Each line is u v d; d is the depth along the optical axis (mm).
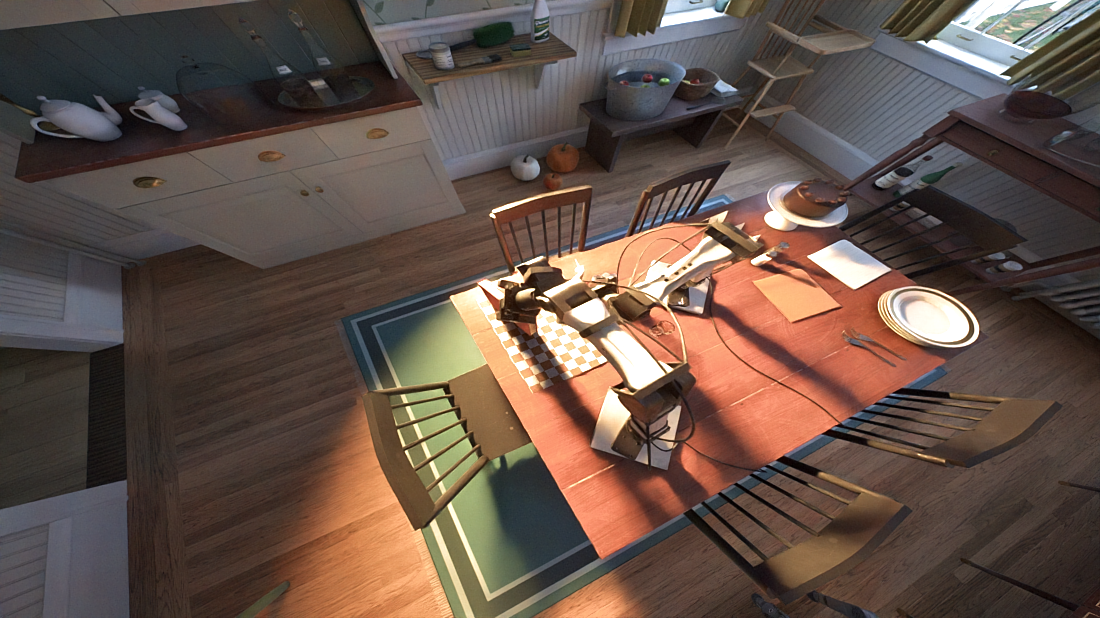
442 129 1739
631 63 1756
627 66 1763
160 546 1155
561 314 421
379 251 1823
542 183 2135
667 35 1729
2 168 1164
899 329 844
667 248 992
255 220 1408
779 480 1315
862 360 829
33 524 995
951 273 1864
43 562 981
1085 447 1413
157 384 1431
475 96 1632
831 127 2180
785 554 576
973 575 1181
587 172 2200
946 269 1877
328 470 1287
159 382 1435
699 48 1912
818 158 2341
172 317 1590
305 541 1174
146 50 1009
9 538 952
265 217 1414
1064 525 1267
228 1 842
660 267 937
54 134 941
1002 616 1127
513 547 1178
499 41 1364
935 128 1456
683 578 1153
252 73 1167
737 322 873
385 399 680
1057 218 1590
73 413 1362
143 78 1066
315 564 1143
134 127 1042
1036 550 1224
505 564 1154
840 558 529
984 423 697
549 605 1103
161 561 1135
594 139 2124
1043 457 1388
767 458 709
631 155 2303
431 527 1200
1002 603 1145
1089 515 1286
